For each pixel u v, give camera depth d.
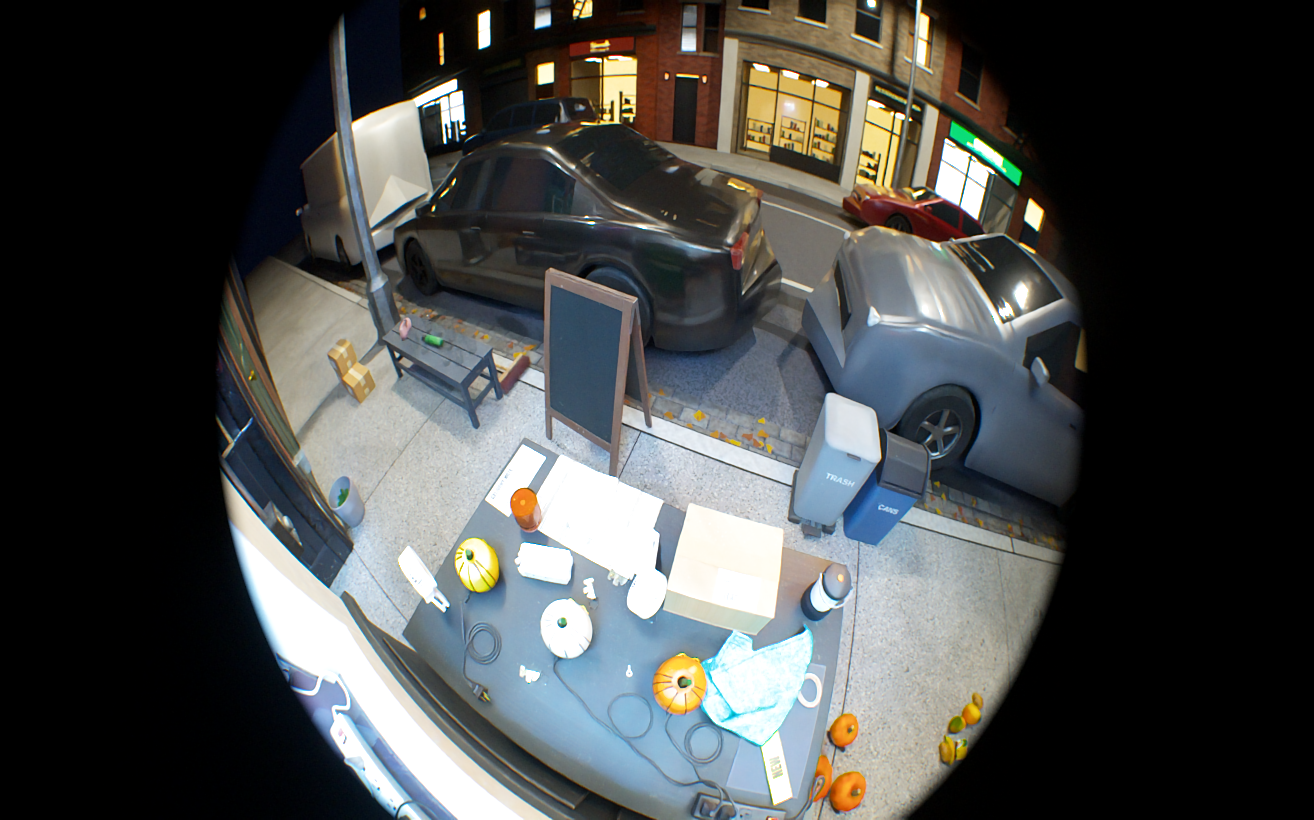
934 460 1.983
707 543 0.745
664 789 0.462
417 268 3.377
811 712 0.554
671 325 2.414
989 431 1.580
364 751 0.235
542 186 2.300
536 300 2.821
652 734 0.552
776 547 0.734
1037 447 1.353
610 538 0.879
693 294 2.244
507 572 0.789
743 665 0.632
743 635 0.702
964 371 1.523
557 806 0.315
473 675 0.590
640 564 0.780
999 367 1.366
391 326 2.742
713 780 0.473
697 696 0.543
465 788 0.252
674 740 0.540
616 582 0.798
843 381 2.202
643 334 2.596
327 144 2.866
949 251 2.235
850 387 2.167
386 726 0.273
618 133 2.845
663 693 0.550
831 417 1.486
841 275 2.640
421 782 0.257
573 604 0.671
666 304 2.342
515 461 1.024
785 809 0.400
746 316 2.468
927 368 1.681
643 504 0.951
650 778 0.480
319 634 0.296
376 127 3.338
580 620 0.645
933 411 1.807
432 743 0.285
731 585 0.677
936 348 1.594
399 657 0.491
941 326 1.567
